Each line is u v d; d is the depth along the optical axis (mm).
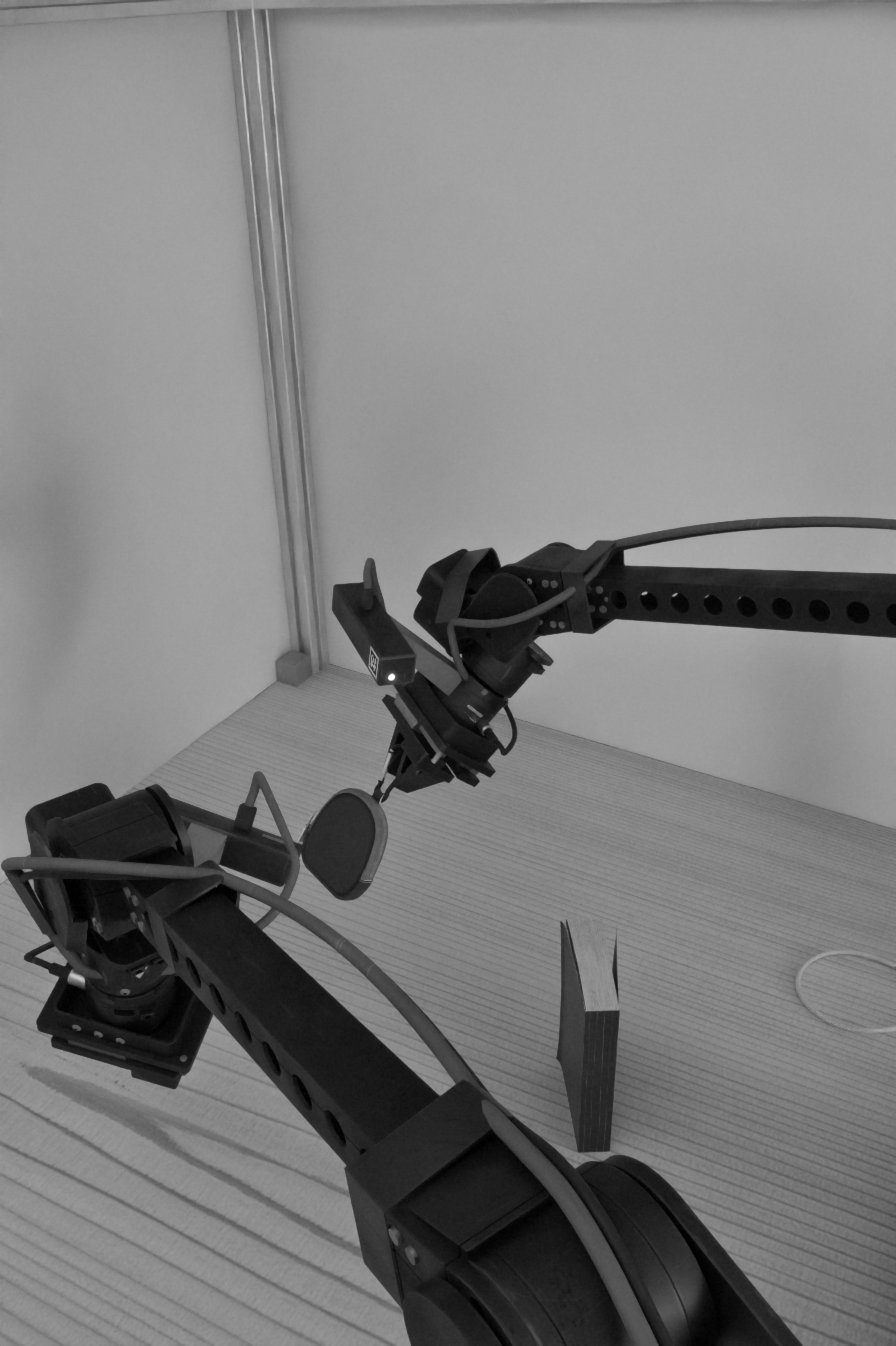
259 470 1637
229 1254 988
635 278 1308
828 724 1433
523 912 1341
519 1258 353
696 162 1219
